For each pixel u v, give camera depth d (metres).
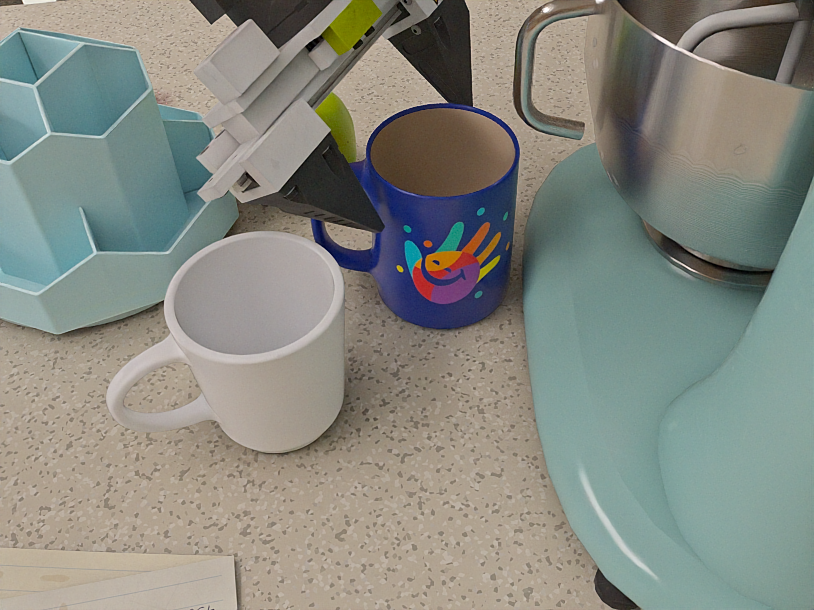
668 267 0.484
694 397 0.396
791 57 0.422
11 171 0.454
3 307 0.502
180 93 0.676
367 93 0.668
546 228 0.513
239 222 0.574
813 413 0.297
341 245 0.557
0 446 0.462
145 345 0.506
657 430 0.413
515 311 0.514
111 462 0.453
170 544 0.421
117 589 0.403
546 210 0.525
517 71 0.431
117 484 0.444
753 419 0.331
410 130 0.490
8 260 0.521
